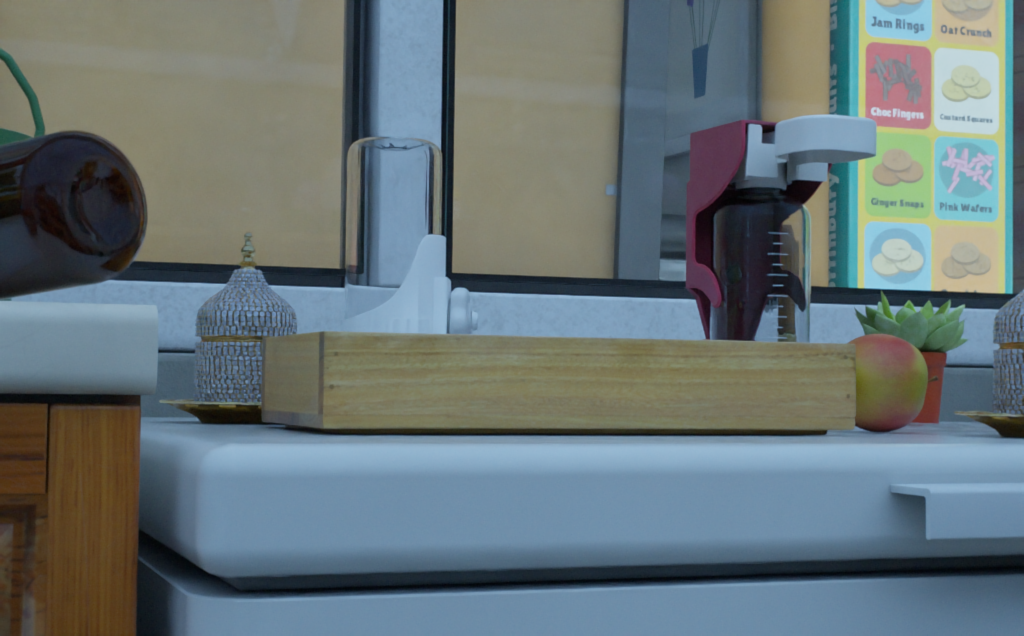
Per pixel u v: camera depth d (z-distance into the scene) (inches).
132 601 29.01
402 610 28.49
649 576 31.00
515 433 34.70
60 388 28.50
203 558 27.52
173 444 31.21
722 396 35.91
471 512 28.81
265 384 37.98
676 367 35.54
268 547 27.57
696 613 30.40
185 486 28.72
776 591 30.99
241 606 27.63
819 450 31.47
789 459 31.09
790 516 30.96
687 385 35.62
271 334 40.83
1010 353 37.94
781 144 43.61
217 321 40.83
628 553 29.89
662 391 35.41
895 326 47.79
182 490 29.01
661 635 30.15
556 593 29.47
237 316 40.59
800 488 31.06
